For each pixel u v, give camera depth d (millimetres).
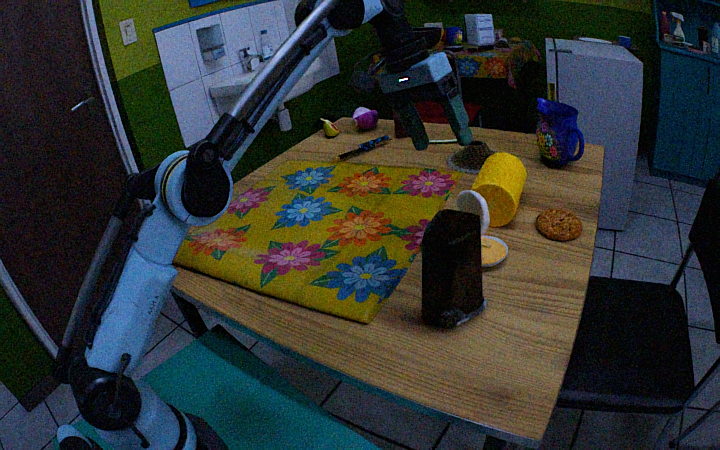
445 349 463
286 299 579
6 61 1012
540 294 506
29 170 1238
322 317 546
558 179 754
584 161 803
